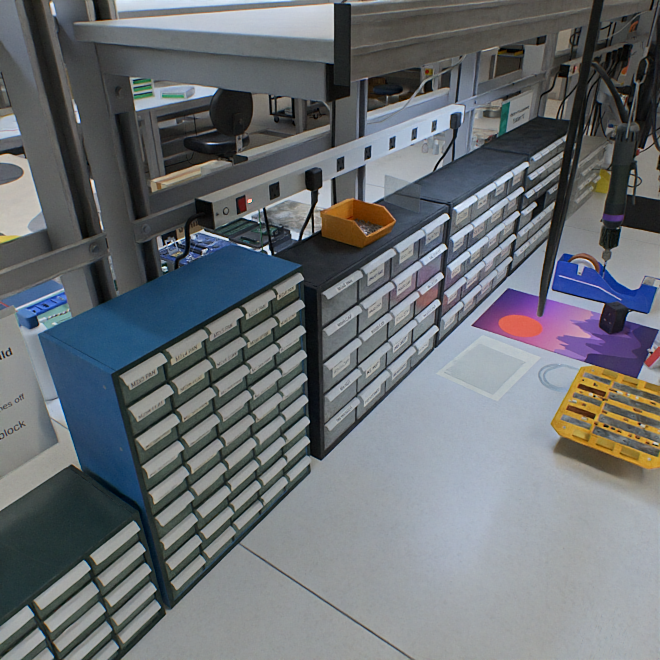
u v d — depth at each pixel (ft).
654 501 3.582
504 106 6.066
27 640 2.252
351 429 4.132
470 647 2.818
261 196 3.177
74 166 2.504
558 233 3.195
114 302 2.693
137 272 2.866
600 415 3.976
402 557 3.254
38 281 2.410
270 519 3.486
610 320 5.162
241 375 2.826
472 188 4.650
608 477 3.754
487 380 4.650
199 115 26.260
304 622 2.933
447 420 4.242
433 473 3.796
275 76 1.875
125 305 2.667
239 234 7.233
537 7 2.619
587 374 4.365
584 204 8.118
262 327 2.870
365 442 4.050
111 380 2.231
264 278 2.892
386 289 3.849
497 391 4.528
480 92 6.022
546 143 5.858
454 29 2.054
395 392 4.528
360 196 4.373
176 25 2.073
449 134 5.618
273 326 2.916
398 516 3.498
